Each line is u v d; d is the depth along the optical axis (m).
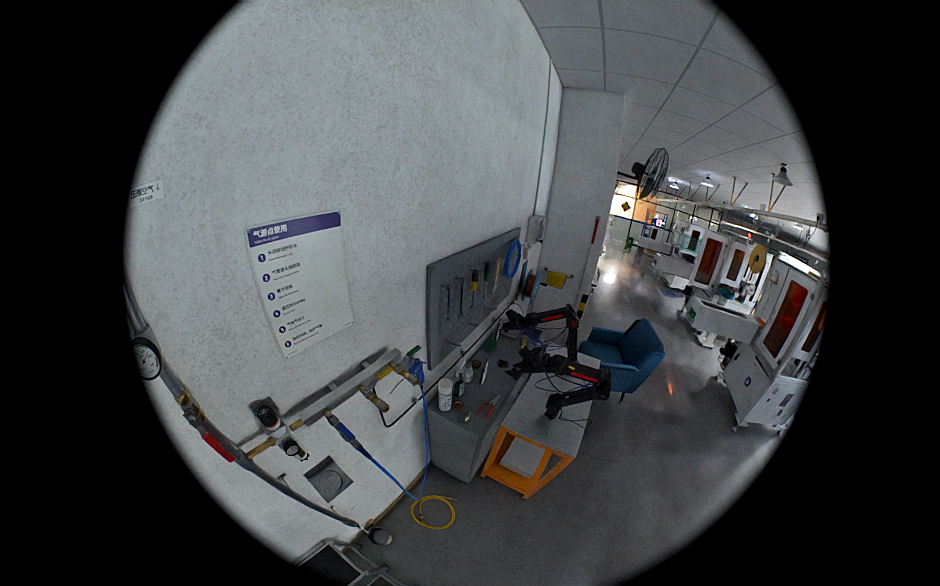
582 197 2.043
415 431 0.972
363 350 0.578
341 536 0.498
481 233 1.050
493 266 1.237
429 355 0.890
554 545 0.687
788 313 0.859
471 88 0.671
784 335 0.846
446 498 1.055
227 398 0.228
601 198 1.952
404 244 0.634
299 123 0.285
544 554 0.631
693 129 1.555
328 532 0.428
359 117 0.388
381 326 0.627
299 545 0.264
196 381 0.171
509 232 1.330
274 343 0.337
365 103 0.385
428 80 0.503
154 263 0.110
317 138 0.328
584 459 1.346
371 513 0.725
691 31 0.422
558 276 2.307
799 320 0.664
